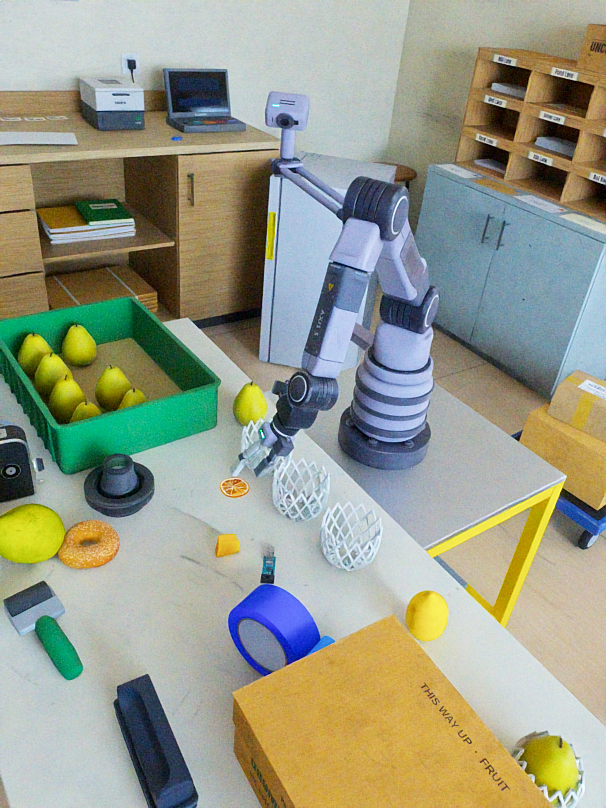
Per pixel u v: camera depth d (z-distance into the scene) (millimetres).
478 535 2288
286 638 786
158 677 839
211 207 2917
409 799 629
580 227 2678
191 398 1202
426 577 1022
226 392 1387
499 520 1376
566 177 3144
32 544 923
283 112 1420
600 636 1984
